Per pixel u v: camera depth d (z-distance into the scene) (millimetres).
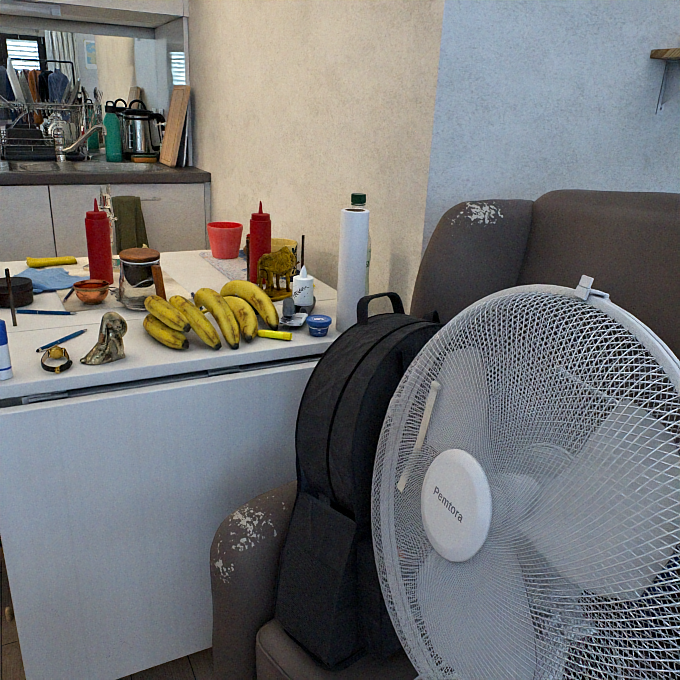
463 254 1095
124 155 2973
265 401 1190
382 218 1426
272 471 1253
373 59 1378
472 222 1093
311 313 1413
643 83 1424
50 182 2344
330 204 1652
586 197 1080
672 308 962
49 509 1068
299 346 1223
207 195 2646
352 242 1231
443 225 1102
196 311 1189
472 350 682
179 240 2654
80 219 2452
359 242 1233
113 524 1132
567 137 1377
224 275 1693
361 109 1450
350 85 1482
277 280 1531
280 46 1815
